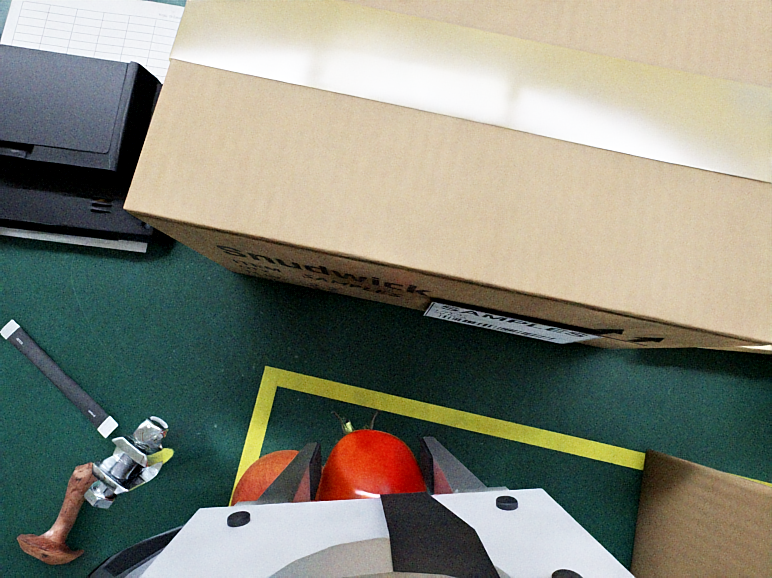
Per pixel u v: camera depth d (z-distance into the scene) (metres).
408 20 0.212
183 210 0.193
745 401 0.327
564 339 0.286
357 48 0.209
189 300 0.327
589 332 0.263
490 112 0.205
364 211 0.196
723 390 0.328
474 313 0.260
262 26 0.209
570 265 0.195
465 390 0.322
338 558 0.066
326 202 0.196
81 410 0.306
